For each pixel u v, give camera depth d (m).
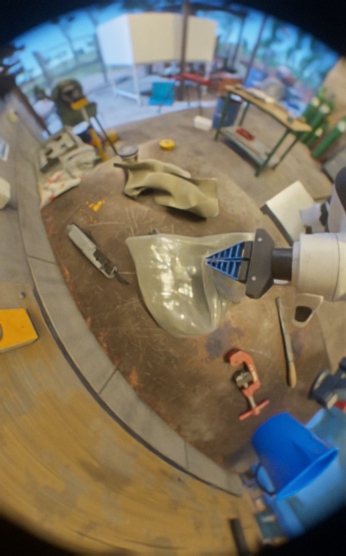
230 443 0.334
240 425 0.344
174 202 0.400
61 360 0.209
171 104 1.560
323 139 0.995
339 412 0.520
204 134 1.470
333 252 0.089
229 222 0.409
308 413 0.331
